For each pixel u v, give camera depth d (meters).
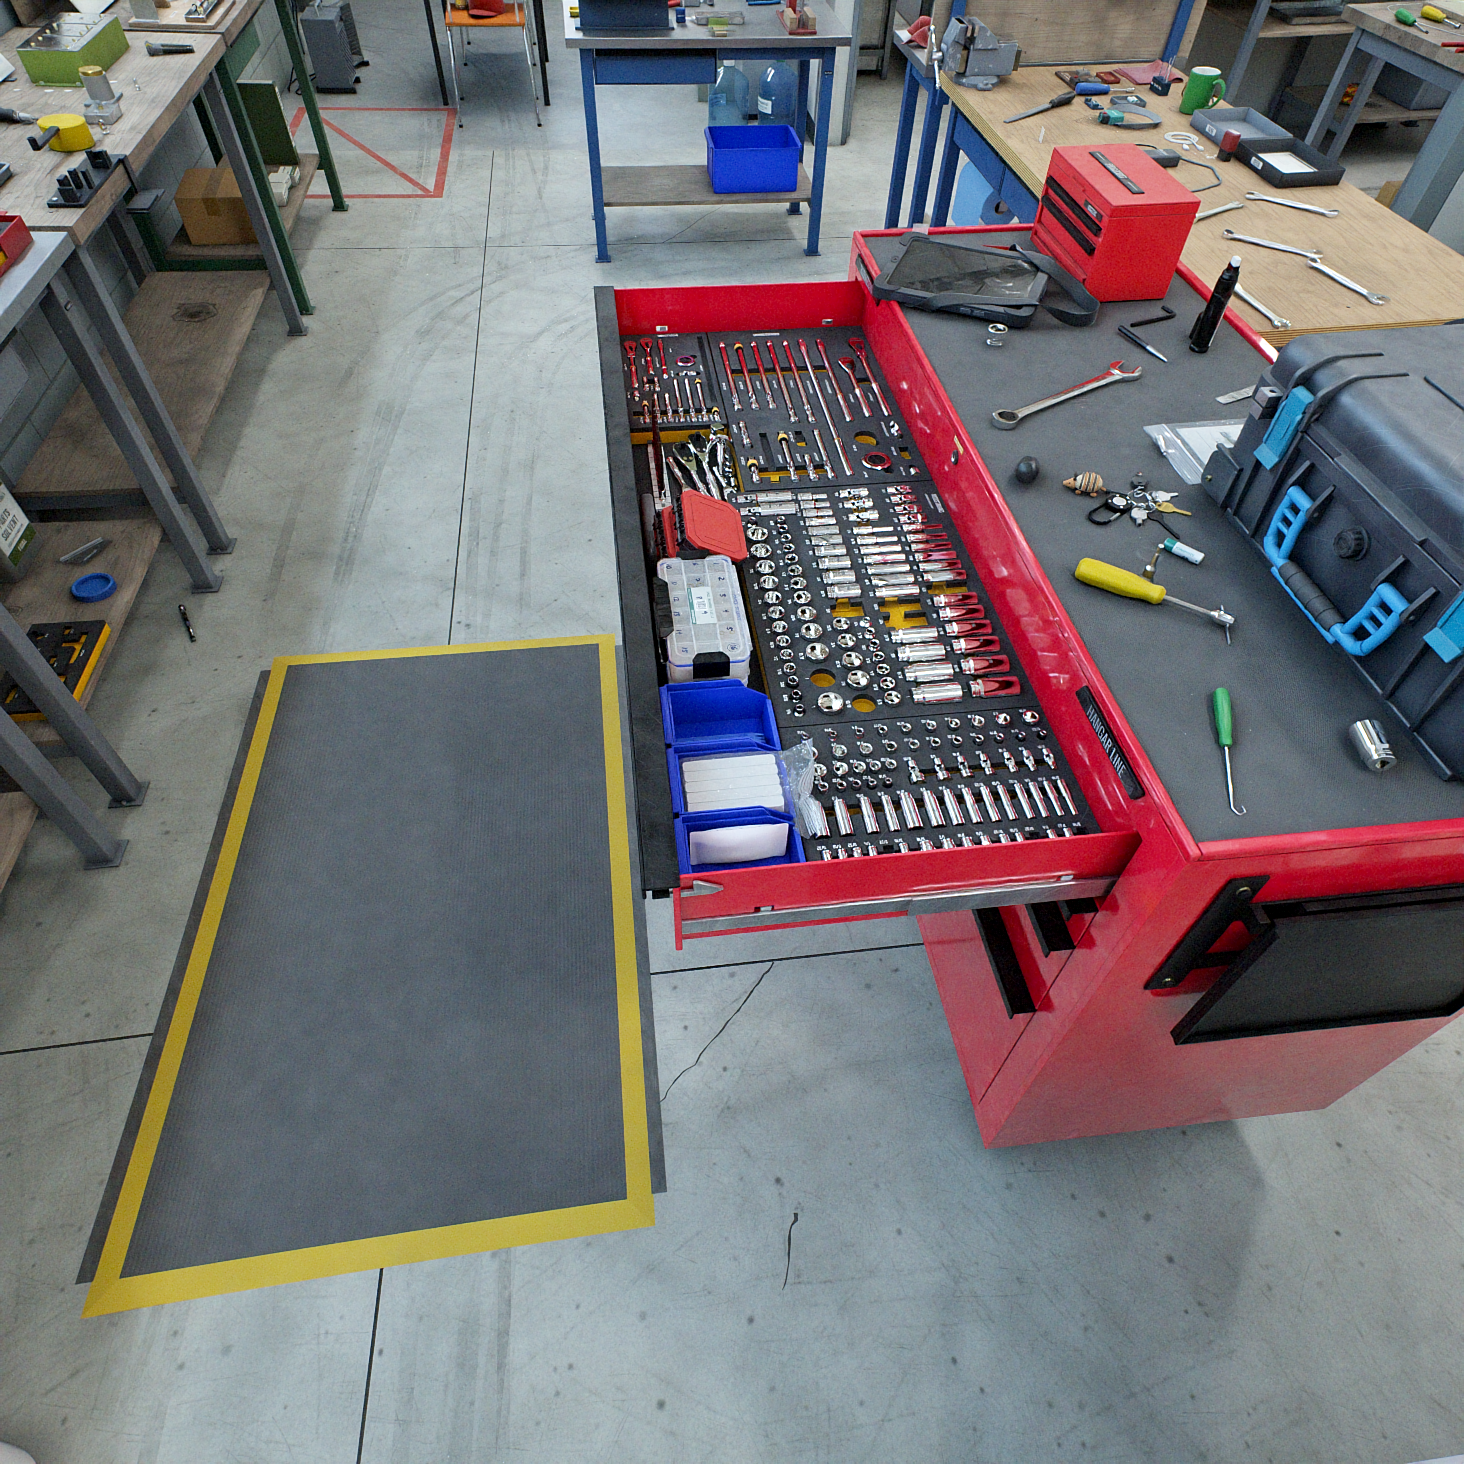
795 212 4.571
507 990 1.858
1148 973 1.076
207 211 3.539
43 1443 1.403
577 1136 1.678
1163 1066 1.330
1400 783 0.956
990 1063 1.469
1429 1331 1.534
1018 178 2.577
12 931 1.936
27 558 2.343
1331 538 1.069
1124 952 1.025
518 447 3.170
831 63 3.734
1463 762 0.932
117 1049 1.778
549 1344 1.483
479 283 3.985
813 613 1.322
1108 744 1.007
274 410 3.276
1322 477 1.075
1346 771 0.965
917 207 3.406
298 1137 1.670
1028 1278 1.559
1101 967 1.077
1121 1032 1.208
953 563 1.399
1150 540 1.217
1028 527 1.231
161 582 2.661
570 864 2.057
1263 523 1.177
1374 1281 1.577
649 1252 1.568
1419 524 0.950
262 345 3.574
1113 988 1.097
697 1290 1.534
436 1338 1.486
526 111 5.458
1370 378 1.043
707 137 4.095
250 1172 1.631
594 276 4.063
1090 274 1.631
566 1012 1.831
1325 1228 1.625
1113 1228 1.612
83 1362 1.464
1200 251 2.128
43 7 3.087
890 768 1.132
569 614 2.617
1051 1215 1.622
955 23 2.831
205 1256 1.548
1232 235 2.165
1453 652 0.909
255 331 3.644
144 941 1.925
